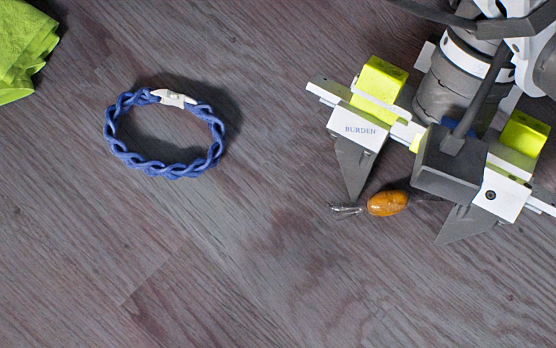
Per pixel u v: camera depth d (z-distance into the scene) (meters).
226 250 0.876
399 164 0.903
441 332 0.870
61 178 0.883
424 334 0.869
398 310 0.872
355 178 0.863
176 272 0.870
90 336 0.853
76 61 0.909
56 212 0.876
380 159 0.903
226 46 0.919
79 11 0.920
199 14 0.925
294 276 0.874
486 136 0.820
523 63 0.727
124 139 0.894
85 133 0.894
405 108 0.811
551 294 0.883
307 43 0.924
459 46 0.773
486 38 0.716
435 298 0.876
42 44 0.892
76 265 0.867
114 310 0.860
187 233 0.878
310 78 0.917
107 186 0.884
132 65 0.911
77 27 0.916
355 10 0.934
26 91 0.891
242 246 0.878
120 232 0.875
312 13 0.931
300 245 0.881
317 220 0.887
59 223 0.874
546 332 0.875
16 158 0.885
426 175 0.740
